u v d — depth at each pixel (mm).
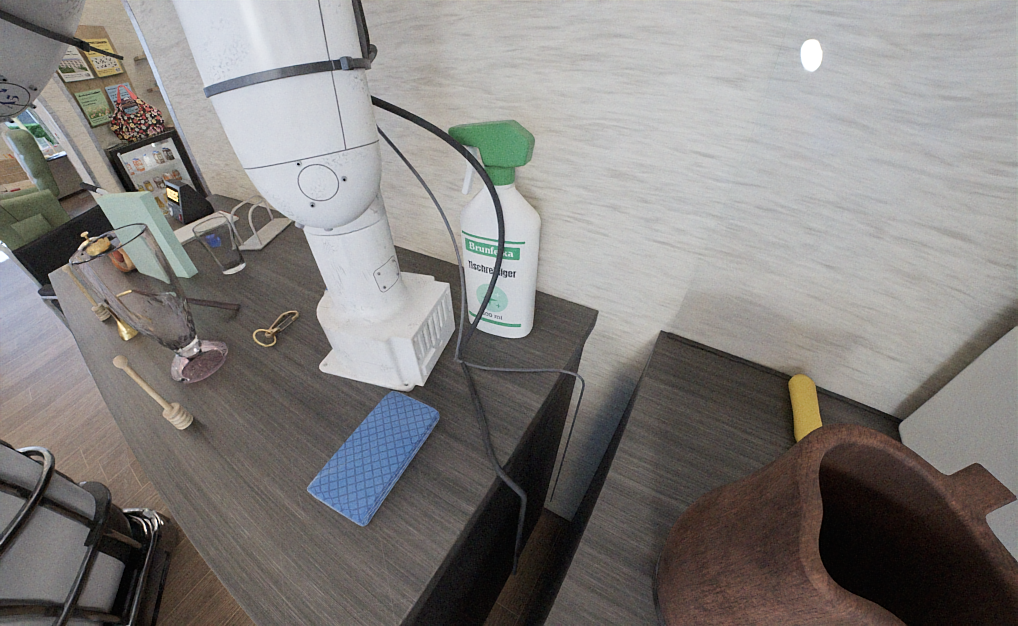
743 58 238
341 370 389
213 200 869
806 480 118
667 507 281
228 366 400
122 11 2102
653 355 416
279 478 297
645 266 407
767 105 250
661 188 342
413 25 354
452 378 389
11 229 2554
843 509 168
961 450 220
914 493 129
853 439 136
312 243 291
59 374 1537
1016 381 191
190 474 294
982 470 122
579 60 303
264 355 414
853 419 340
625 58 283
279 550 252
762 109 254
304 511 276
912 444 280
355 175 179
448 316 416
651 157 328
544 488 855
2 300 2159
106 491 790
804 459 125
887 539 144
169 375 387
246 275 559
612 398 588
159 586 876
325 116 150
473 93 377
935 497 119
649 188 348
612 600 231
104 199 466
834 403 358
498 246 327
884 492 143
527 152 288
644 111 305
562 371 394
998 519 174
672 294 411
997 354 212
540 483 728
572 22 284
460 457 317
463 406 360
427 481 300
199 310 487
